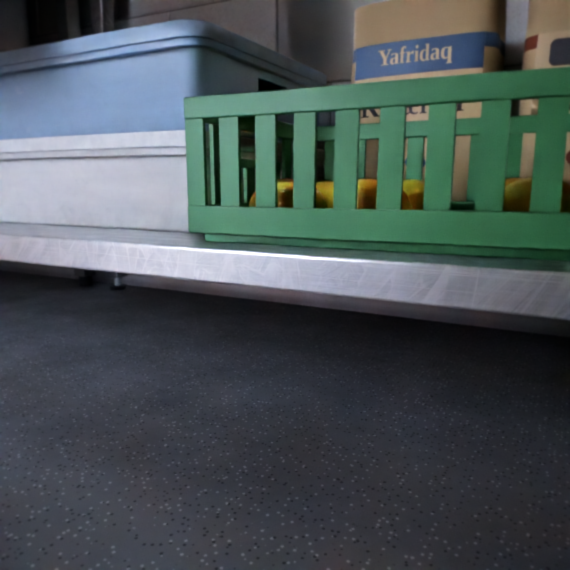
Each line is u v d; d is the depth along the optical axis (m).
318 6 1.111
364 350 0.901
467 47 0.788
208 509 0.460
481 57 0.785
